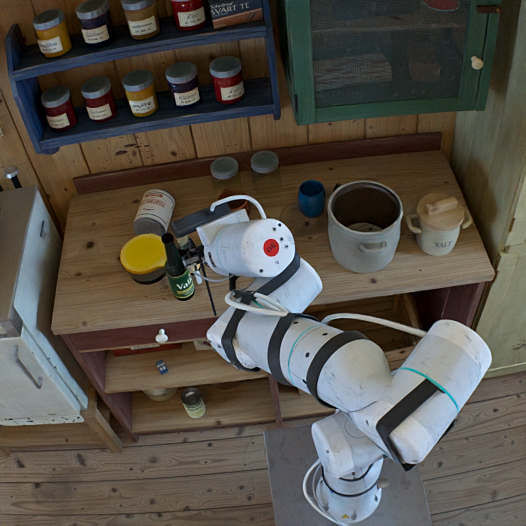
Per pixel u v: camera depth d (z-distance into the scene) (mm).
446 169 1852
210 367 1970
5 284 1518
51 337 1745
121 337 1695
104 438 2143
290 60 1293
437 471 2097
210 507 2097
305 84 1317
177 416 2236
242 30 1369
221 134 1820
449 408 717
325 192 1830
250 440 2256
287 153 1876
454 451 2138
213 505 2101
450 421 728
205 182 1904
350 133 1858
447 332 755
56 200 1960
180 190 1893
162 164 1874
